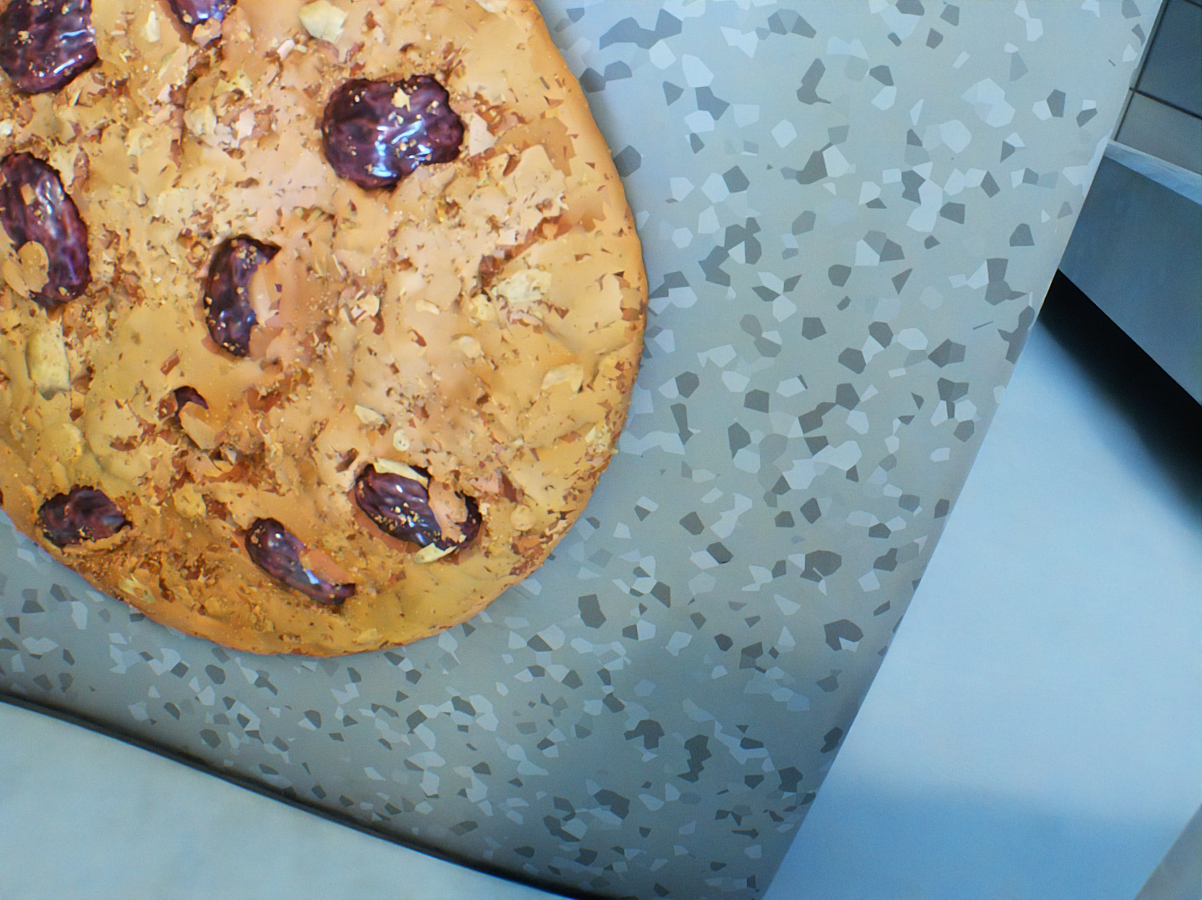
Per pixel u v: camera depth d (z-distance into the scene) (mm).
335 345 89
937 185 105
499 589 99
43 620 101
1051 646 244
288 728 107
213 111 82
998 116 104
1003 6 102
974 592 260
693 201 102
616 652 109
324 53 84
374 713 108
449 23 87
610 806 113
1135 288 504
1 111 81
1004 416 416
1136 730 214
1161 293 476
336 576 91
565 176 91
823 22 101
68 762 95
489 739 110
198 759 107
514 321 91
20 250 80
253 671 105
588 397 94
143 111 82
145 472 87
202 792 100
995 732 199
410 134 85
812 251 104
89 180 82
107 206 83
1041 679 226
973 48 103
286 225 87
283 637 94
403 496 90
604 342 94
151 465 87
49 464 87
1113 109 106
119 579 90
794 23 101
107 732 108
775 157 102
